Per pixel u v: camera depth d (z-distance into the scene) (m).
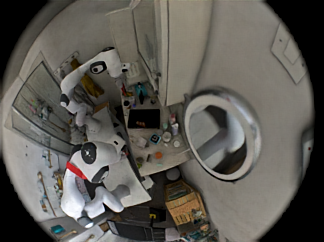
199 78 0.346
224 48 0.146
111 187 0.703
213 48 0.187
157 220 0.829
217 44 0.160
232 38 0.094
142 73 1.024
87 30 0.430
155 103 1.005
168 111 0.957
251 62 0.084
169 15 0.106
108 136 0.964
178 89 0.396
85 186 1.122
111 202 0.360
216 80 0.253
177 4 0.070
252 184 0.095
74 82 0.367
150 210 0.991
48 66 0.354
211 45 0.186
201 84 0.350
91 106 1.510
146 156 0.779
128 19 0.380
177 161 0.746
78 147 0.246
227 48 0.136
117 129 1.645
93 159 0.195
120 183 0.734
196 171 0.682
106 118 1.064
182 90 0.411
